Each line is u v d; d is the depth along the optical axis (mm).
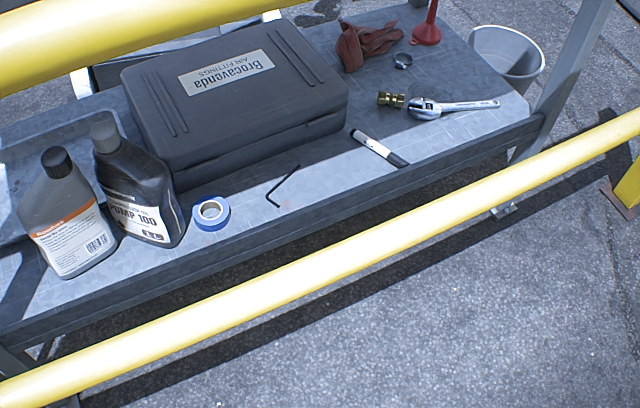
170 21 295
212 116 893
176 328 627
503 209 1282
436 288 1166
